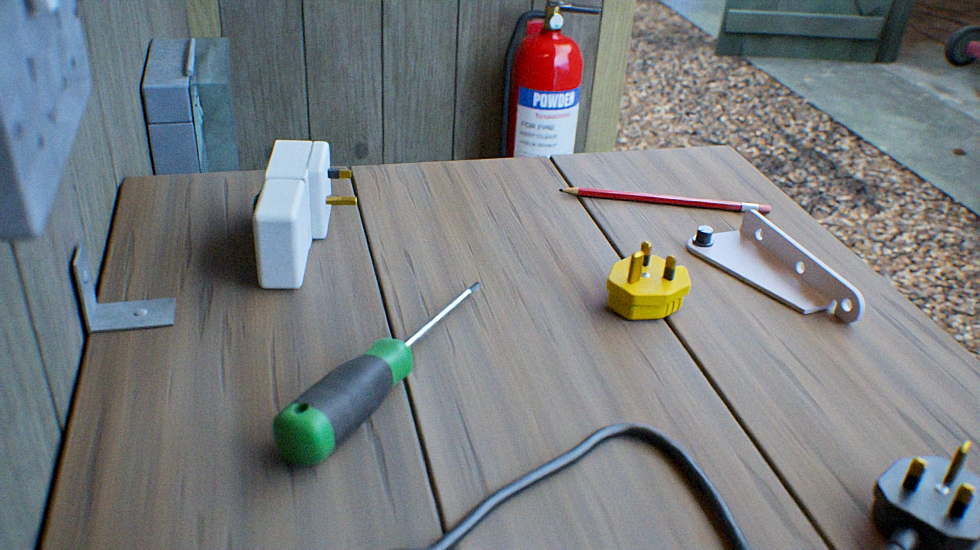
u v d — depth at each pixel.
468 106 1.935
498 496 0.442
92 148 0.632
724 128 3.287
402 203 0.719
